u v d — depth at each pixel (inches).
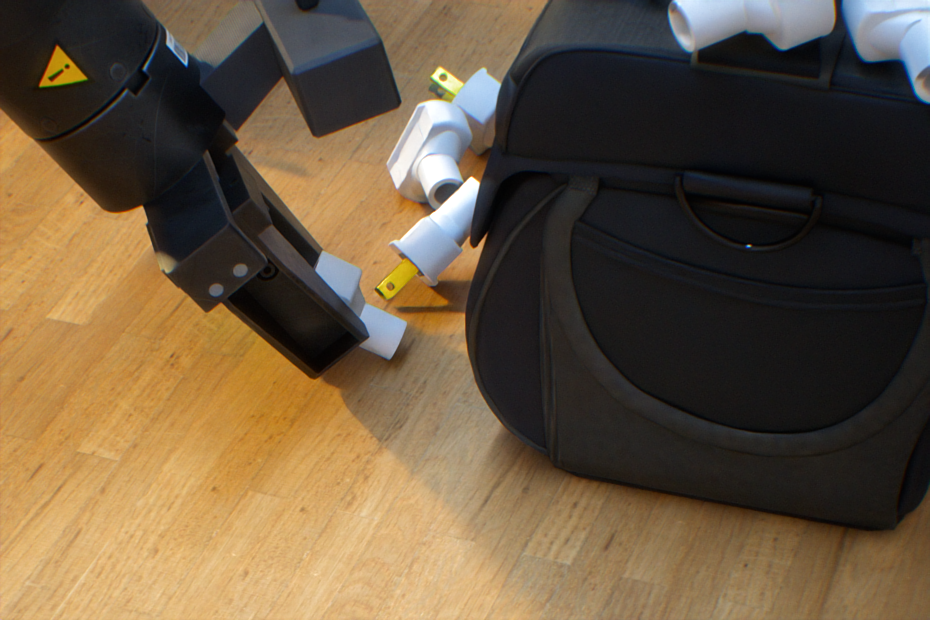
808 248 27.70
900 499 29.94
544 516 31.30
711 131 27.05
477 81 36.55
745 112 26.70
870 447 29.25
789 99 26.42
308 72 29.09
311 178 37.66
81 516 32.09
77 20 29.58
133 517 31.98
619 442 30.69
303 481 32.23
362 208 36.92
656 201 28.16
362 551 31.10
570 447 31.11
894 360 28.27
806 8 25.63
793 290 27.99
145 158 30.74
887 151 26.38
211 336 34.80
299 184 37.56
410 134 36.54
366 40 29.06
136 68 30.20
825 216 27.49
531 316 30.19
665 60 26.79
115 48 29.97
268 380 33.92
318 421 33.15
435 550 30.99
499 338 30.60
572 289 29.36
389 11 41.38
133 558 31.37
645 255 28.49
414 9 41.36
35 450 33.21
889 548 30.30
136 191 31.08
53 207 37.69
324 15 29.93
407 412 33.13
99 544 31.64
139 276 36.08
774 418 29.44
